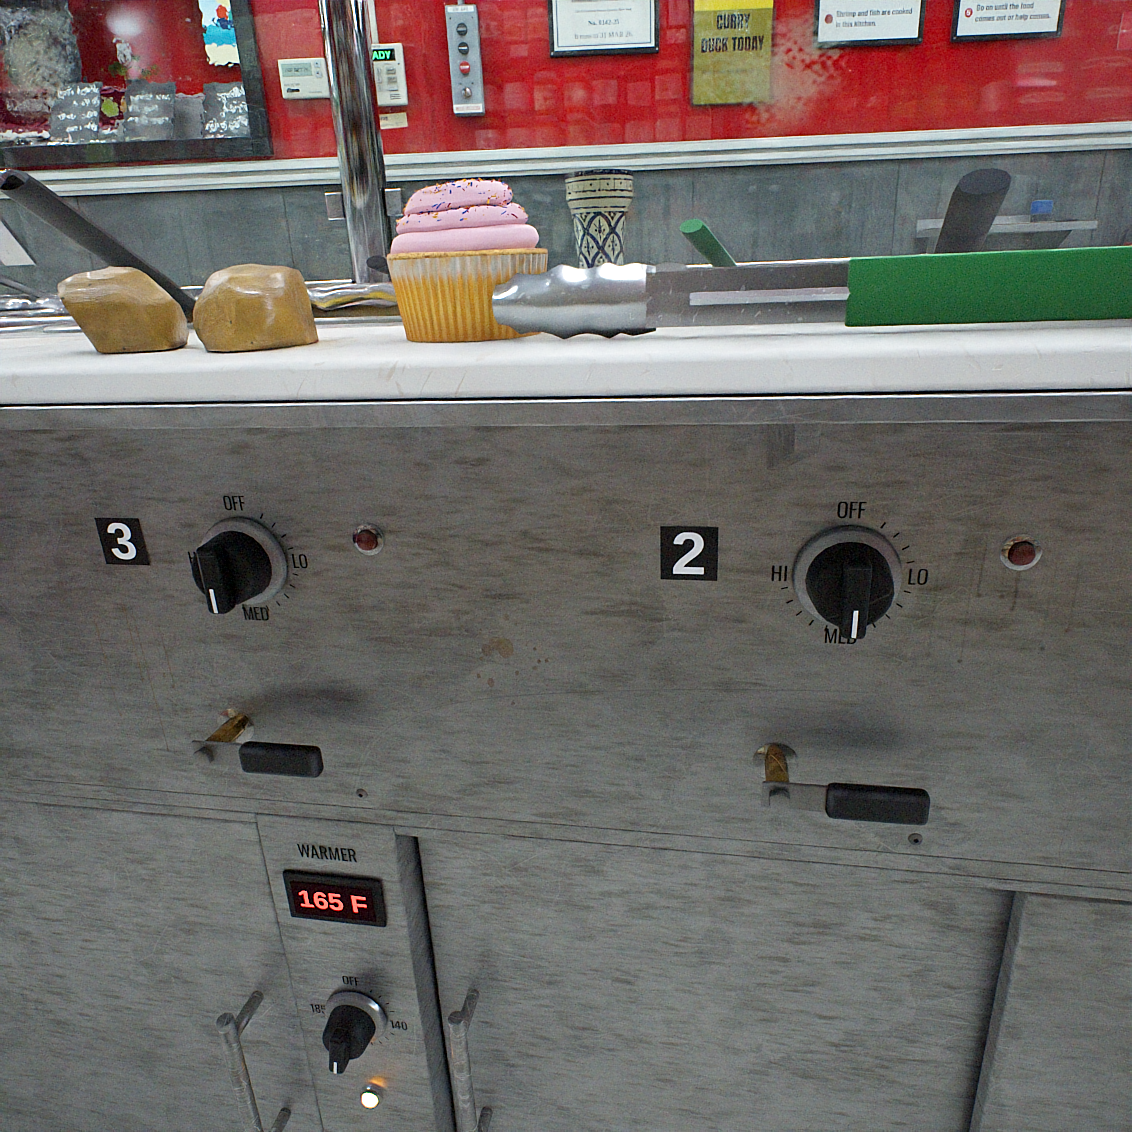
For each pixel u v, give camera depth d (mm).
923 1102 560
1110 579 385
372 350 278
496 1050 618
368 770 508
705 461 400
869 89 2281
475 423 248
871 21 2216
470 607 453
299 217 2379
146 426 269
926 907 503
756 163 2333
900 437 380
